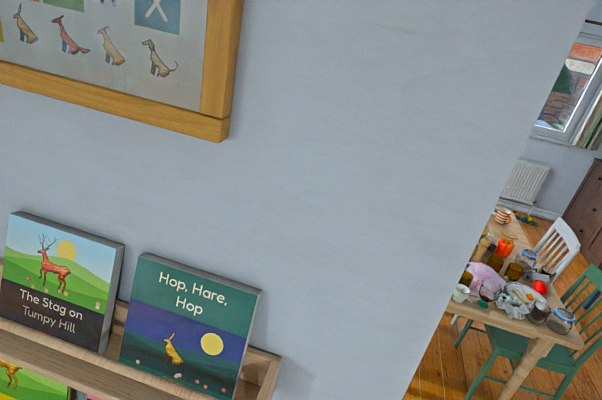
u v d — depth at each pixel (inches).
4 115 18.37
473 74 12.77
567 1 11.39
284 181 16.10
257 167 16.15
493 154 13.63
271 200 16.63
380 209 15.54
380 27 12.89
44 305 20.44
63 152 18.39
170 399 19.35
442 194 14.66
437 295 16.49
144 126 16.70
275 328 19.59
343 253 16.80
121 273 20.75
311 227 16.68
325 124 14.69
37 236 19.91
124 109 15.60
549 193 184.38
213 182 16.99
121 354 19.97
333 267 17.23
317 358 19.70
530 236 169.67
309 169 15.60
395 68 13.29
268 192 16.50
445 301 16.51
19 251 20.25
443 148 13.97
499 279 77.01
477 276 77.39
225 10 13.05
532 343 75.24
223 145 16.13
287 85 14.45
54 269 20.00
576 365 79.44
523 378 78.08
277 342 19.95
